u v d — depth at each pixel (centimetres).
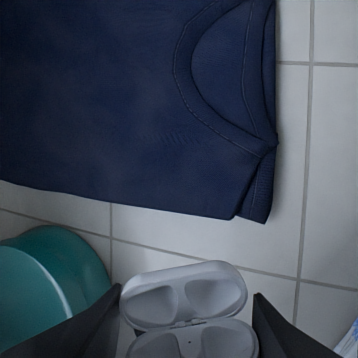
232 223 33.9
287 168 31.8
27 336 36.4
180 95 34.3
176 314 16.0
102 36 36.9
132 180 35.7
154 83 35.2
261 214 31.3
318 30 30.5
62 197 41.3
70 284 35.2
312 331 31.2
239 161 32.1
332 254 30.5
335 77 30.1
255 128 31.9
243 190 31.9
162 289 16.7
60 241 39.0
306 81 31.0
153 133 35.2
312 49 30.7
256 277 33.1
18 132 40.7
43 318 35.4
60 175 38.5
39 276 35.3
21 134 40.5
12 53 41.3
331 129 30.3
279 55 31.8
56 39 39.0
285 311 32.1
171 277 15.7
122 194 36.1
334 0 29.9
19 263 36.2
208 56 33.5
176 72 34.5
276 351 12.5
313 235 31.1
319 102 30.6
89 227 40.1
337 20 29.9
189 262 35.7
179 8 33.7
